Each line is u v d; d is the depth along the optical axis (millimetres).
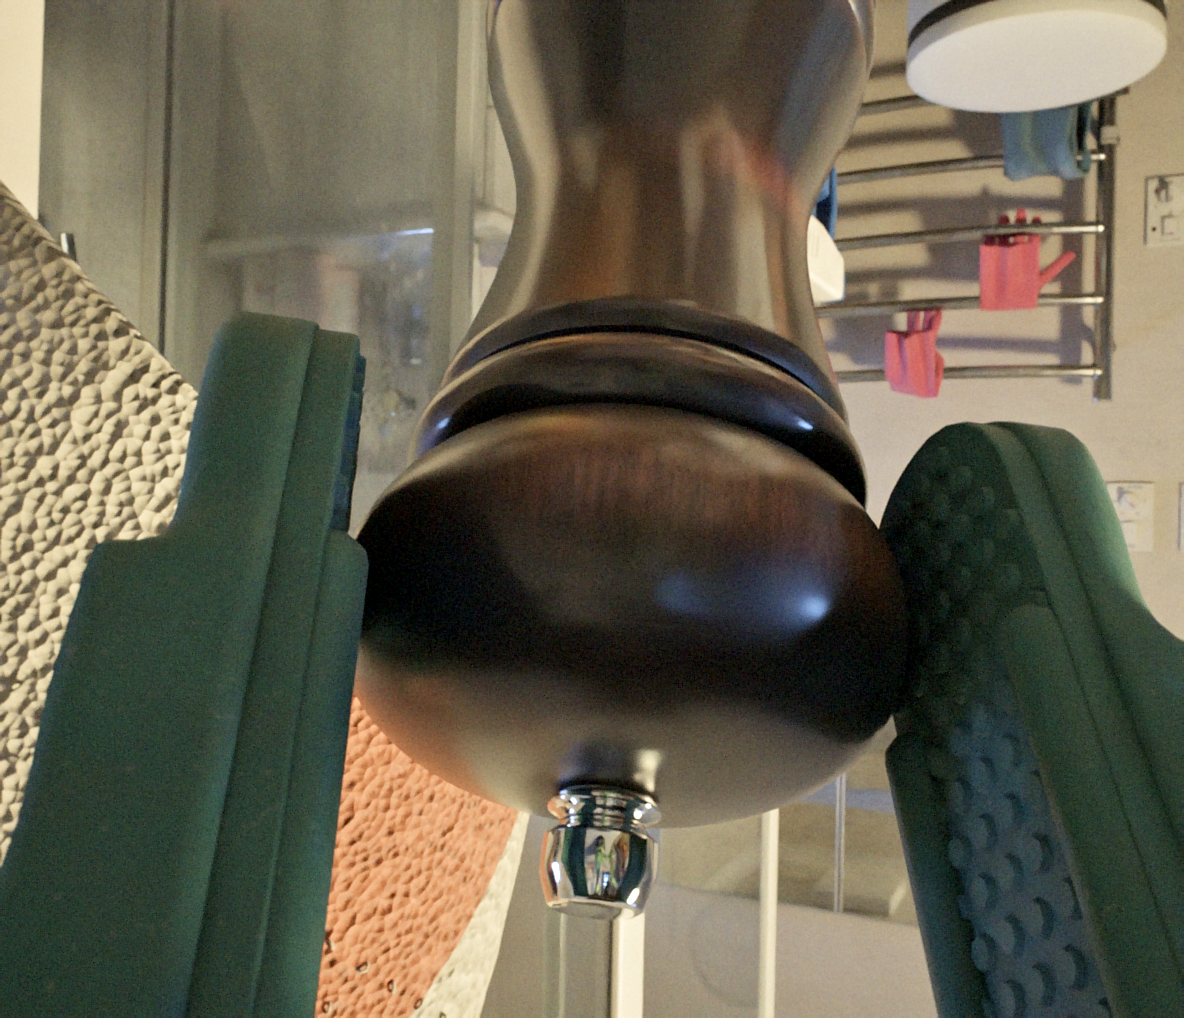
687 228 113
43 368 151
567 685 88
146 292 1528
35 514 152
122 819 60
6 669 153
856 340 2139
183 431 154
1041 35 1295
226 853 60
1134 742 80
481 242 1525
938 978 91
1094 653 84
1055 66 1372
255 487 75
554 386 99
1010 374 1900
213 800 61
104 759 61
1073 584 88
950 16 1320
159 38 1528
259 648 68
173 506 155
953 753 97
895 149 2115
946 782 99
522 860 2417
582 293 105
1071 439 100
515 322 107
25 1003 53
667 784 97
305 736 66
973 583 98
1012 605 92
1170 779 77
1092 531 92
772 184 125
